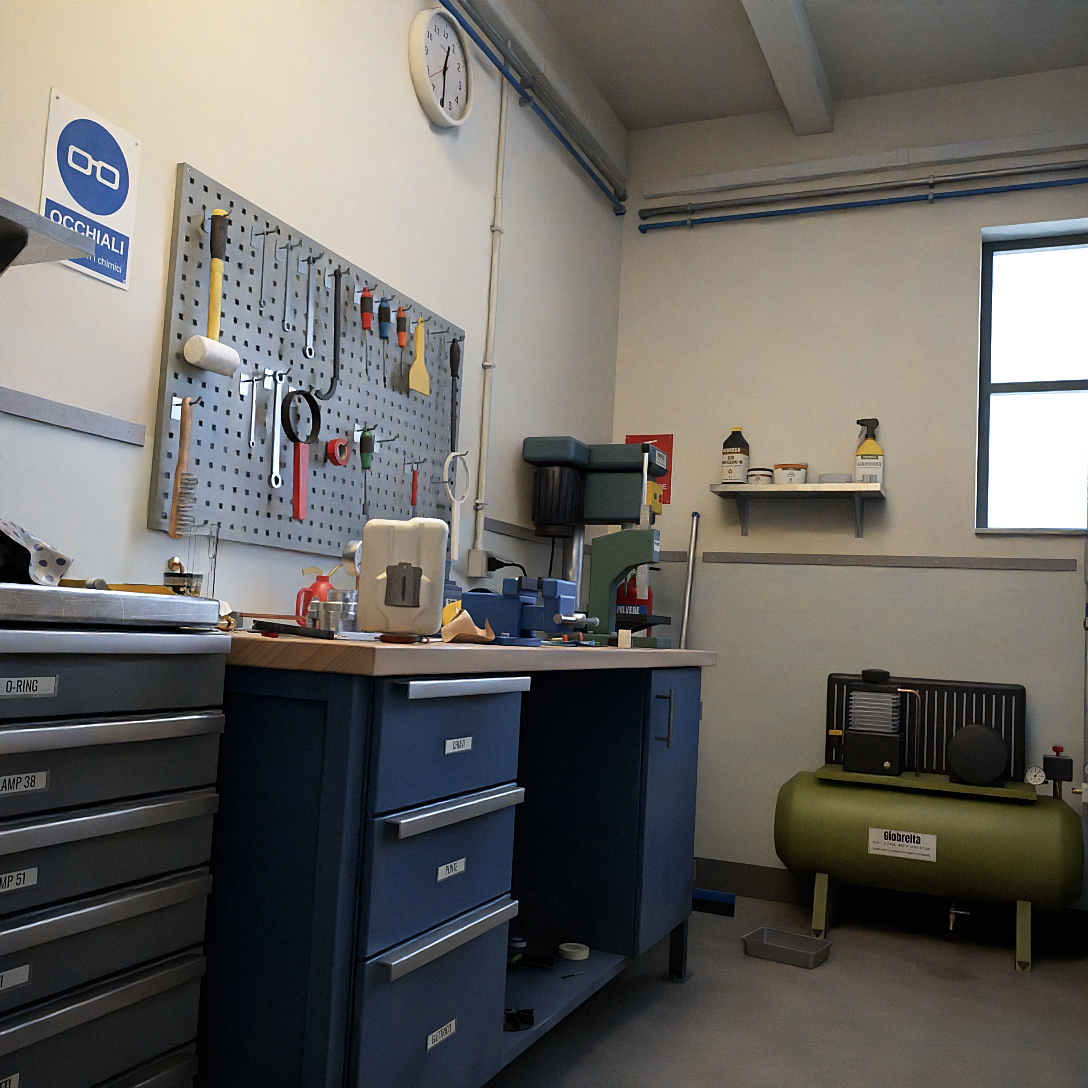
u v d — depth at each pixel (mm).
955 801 3338
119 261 1899
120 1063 1290
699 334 4188
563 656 1970
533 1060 2318
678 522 4148
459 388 3051
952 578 3737
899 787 3441
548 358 3680
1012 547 3670
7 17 1684
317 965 1396
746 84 3974
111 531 1898
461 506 3113
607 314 4211
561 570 3821
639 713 2551
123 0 1902
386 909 1464
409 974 1524
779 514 3997
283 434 2314
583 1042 2436
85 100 1828
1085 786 3244
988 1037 2607
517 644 1938
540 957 2416
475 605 1986
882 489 3739
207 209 2084
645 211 4277
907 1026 2653
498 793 1738
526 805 2642
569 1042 2431
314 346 2412
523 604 2006
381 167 2687
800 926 3543
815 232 4045
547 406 3680
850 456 3914
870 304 3939
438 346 2934
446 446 2986
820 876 3466
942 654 3726
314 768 1478
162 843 1348
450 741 1624
